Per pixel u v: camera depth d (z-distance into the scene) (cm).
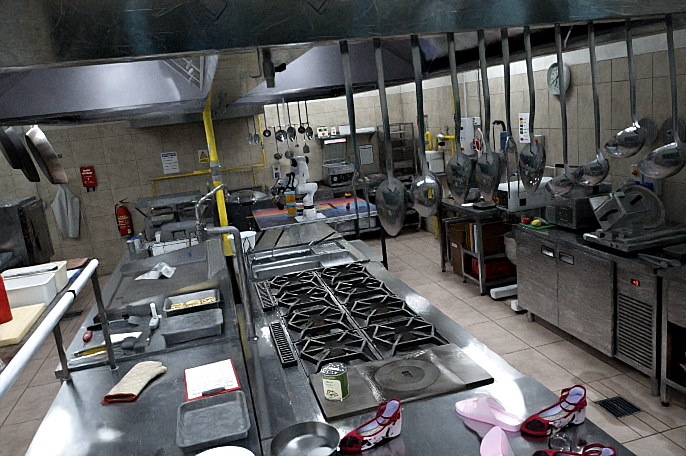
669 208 394.2
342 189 803.6
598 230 375.9
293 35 91.4
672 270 318.5
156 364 260.9
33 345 156.8
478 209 546.7
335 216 615.3
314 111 842.0
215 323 290.8
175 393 237.3
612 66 425.8
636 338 351.0
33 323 171.6
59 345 259.4
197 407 220.9
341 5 92.5
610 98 433.2
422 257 715.1
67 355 287.1
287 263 432.9
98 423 219.6
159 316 329.9
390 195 106.4
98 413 227.5
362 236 868.1
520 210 492.6
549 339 443.5
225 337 288.4
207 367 258.1
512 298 539.7
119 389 240.1
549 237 422.5
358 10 93.3
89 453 199.4
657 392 347.8
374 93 861.7
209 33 88.0
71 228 770.7
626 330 358.8
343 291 343.6
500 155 605.1
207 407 221.7
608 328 371.0
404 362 240.6
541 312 447.8
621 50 415.5
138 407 228.8
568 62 475.7
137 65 280.3
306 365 265.2
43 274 199.7
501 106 590.0
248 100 503.0
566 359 408.2
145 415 221.7
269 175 842.2
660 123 390.0
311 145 850.3
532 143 112.9
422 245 774.2
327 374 212.8
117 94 280.3
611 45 424.4
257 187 830.1
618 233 364.9
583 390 185.7
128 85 280.9
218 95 232.6
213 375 249.3
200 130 804.5
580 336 402.4
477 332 471.5
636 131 115.9
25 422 404.1
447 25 97.8
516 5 100.4
